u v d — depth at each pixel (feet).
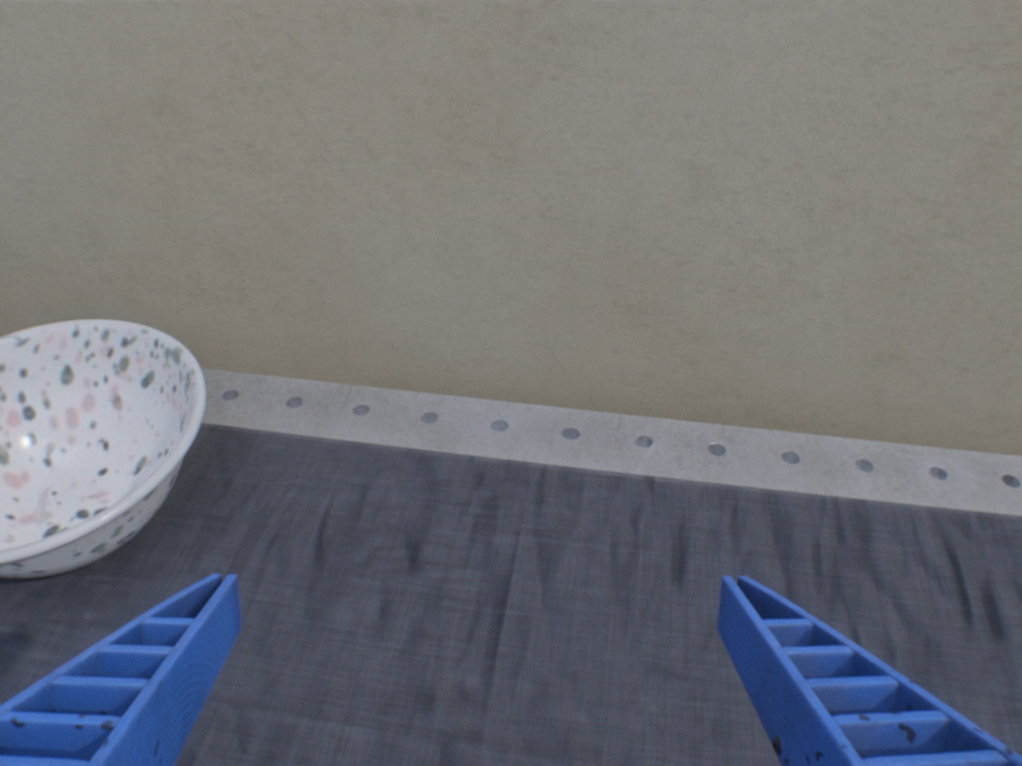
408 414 1.878
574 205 1.734
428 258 1.880
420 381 2.136
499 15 1.496
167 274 2.030
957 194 1.579
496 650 1.412
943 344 1.813
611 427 1.850
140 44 1.634
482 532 1.613
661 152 1.625
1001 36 1.374
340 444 1.797
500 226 1.795
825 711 0.332
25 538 1.573
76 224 1.968
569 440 1.817
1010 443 1.968
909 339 1.819
